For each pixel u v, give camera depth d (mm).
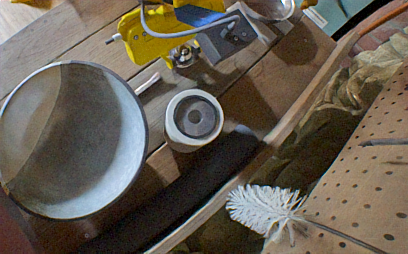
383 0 778
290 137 763
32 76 368
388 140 182
